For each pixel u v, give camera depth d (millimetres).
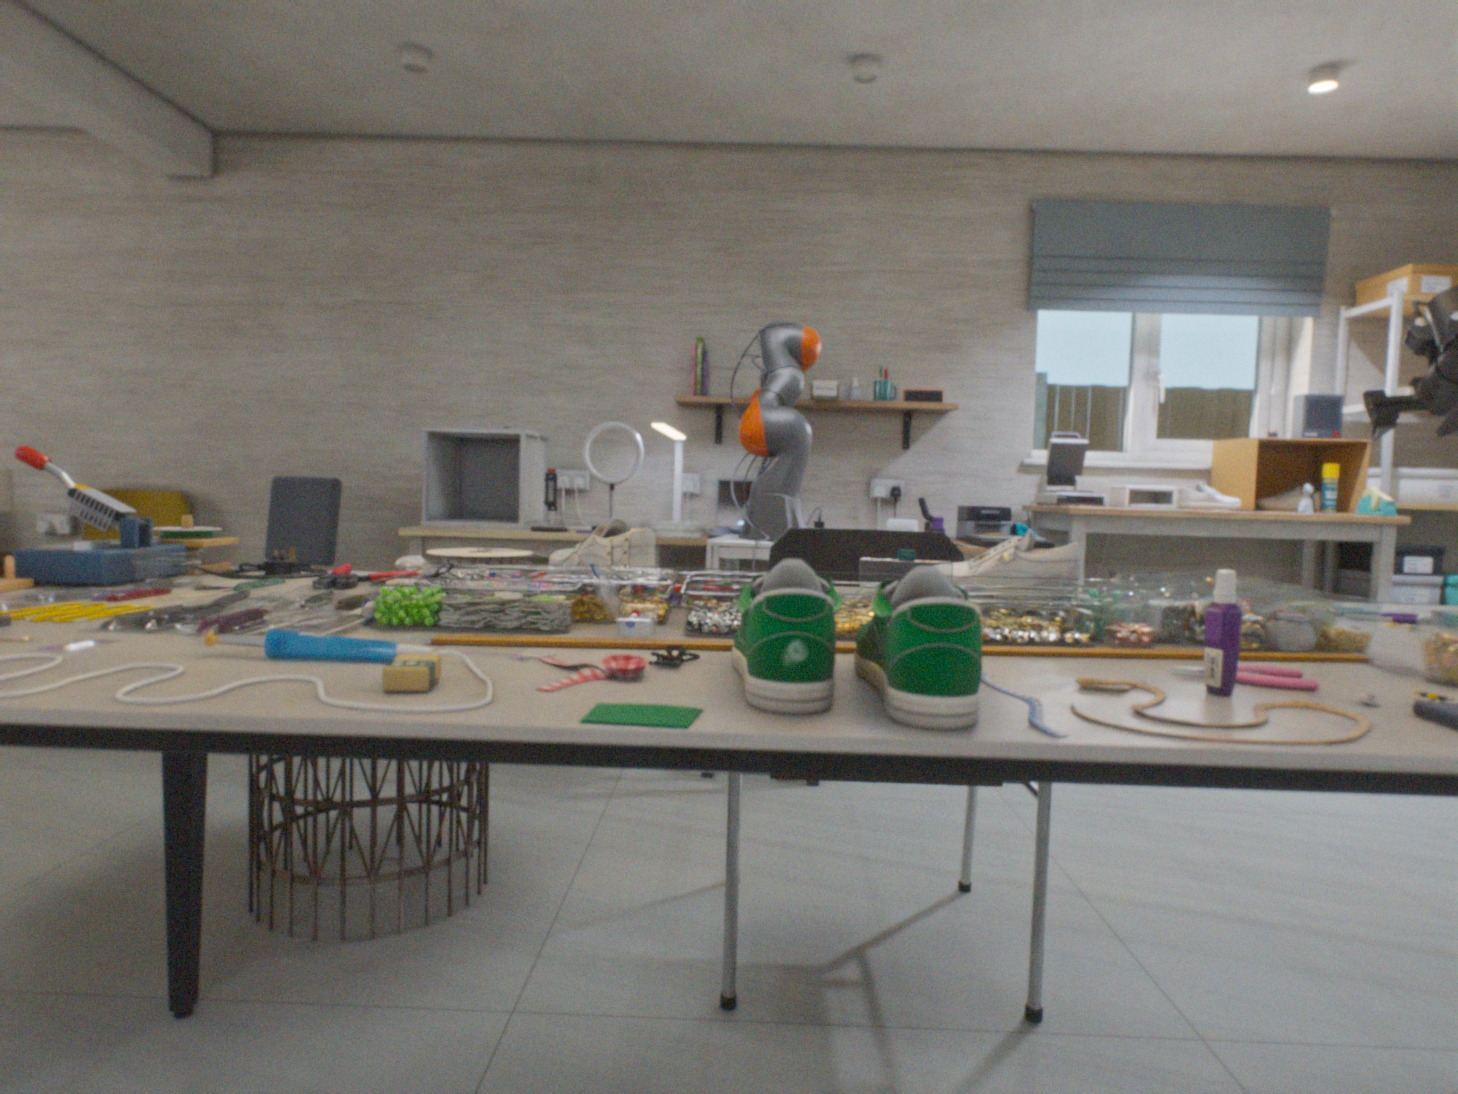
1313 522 3494
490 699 687
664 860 2277
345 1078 1414
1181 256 3978
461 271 4091
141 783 2727
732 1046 1524
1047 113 3622
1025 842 2468
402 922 1871
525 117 3815
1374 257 4009
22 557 1288
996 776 699
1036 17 2903
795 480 3004
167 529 1485
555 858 2270
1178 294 4005
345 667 801
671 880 2163
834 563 2057
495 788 2777
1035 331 4056
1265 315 4008
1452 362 1157
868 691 767
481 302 4097
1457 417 1267
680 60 3266
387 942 1833
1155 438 4244
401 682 709
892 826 2558
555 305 4091
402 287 4100
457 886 2096
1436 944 1957
